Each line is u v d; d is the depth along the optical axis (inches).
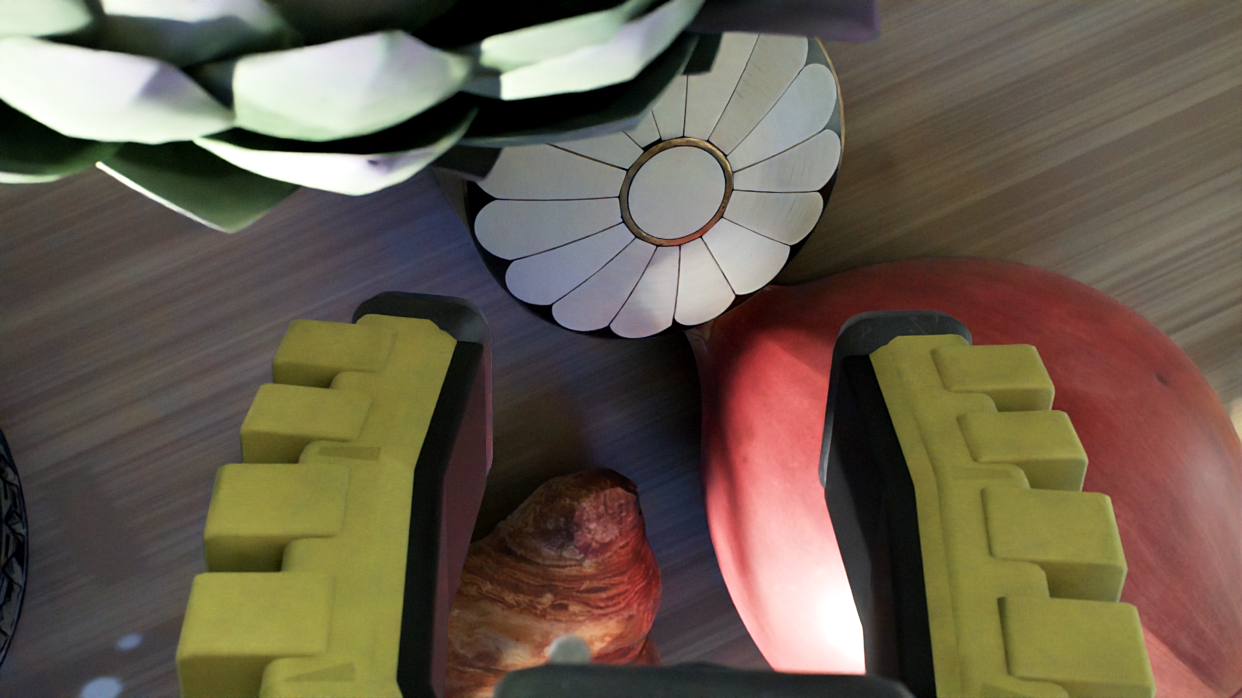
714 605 11.78
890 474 6.63
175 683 10.75
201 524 10.29
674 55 5.01
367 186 4.39
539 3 4.94
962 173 10.78
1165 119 11.06
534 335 10.38
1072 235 11.26
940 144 10.63
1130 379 9.06
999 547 6.21
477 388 7.12
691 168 8.84
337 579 5.99
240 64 3.81
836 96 9.21
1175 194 11.36
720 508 9.73
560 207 8.81
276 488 6.32
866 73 10.25
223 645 5.70
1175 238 11.53
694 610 11.75
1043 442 6.68
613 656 10.36
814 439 9.15
